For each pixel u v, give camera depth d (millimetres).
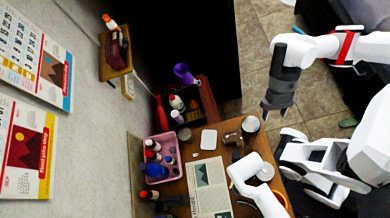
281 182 958
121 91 1100
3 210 432
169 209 1028
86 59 873
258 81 1978
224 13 1083
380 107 501
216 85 1690
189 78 1311
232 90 1814
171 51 1250
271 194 691
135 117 1182
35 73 577
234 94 1886
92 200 682
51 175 541
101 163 779
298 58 582
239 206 962
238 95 1918
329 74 1846
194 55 1322
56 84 639
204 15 1070
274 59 606
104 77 916
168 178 1082
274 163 994
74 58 758
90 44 936
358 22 1317
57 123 607
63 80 673
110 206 760
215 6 1036
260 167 740
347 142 836
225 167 1039
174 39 1172
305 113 1774
